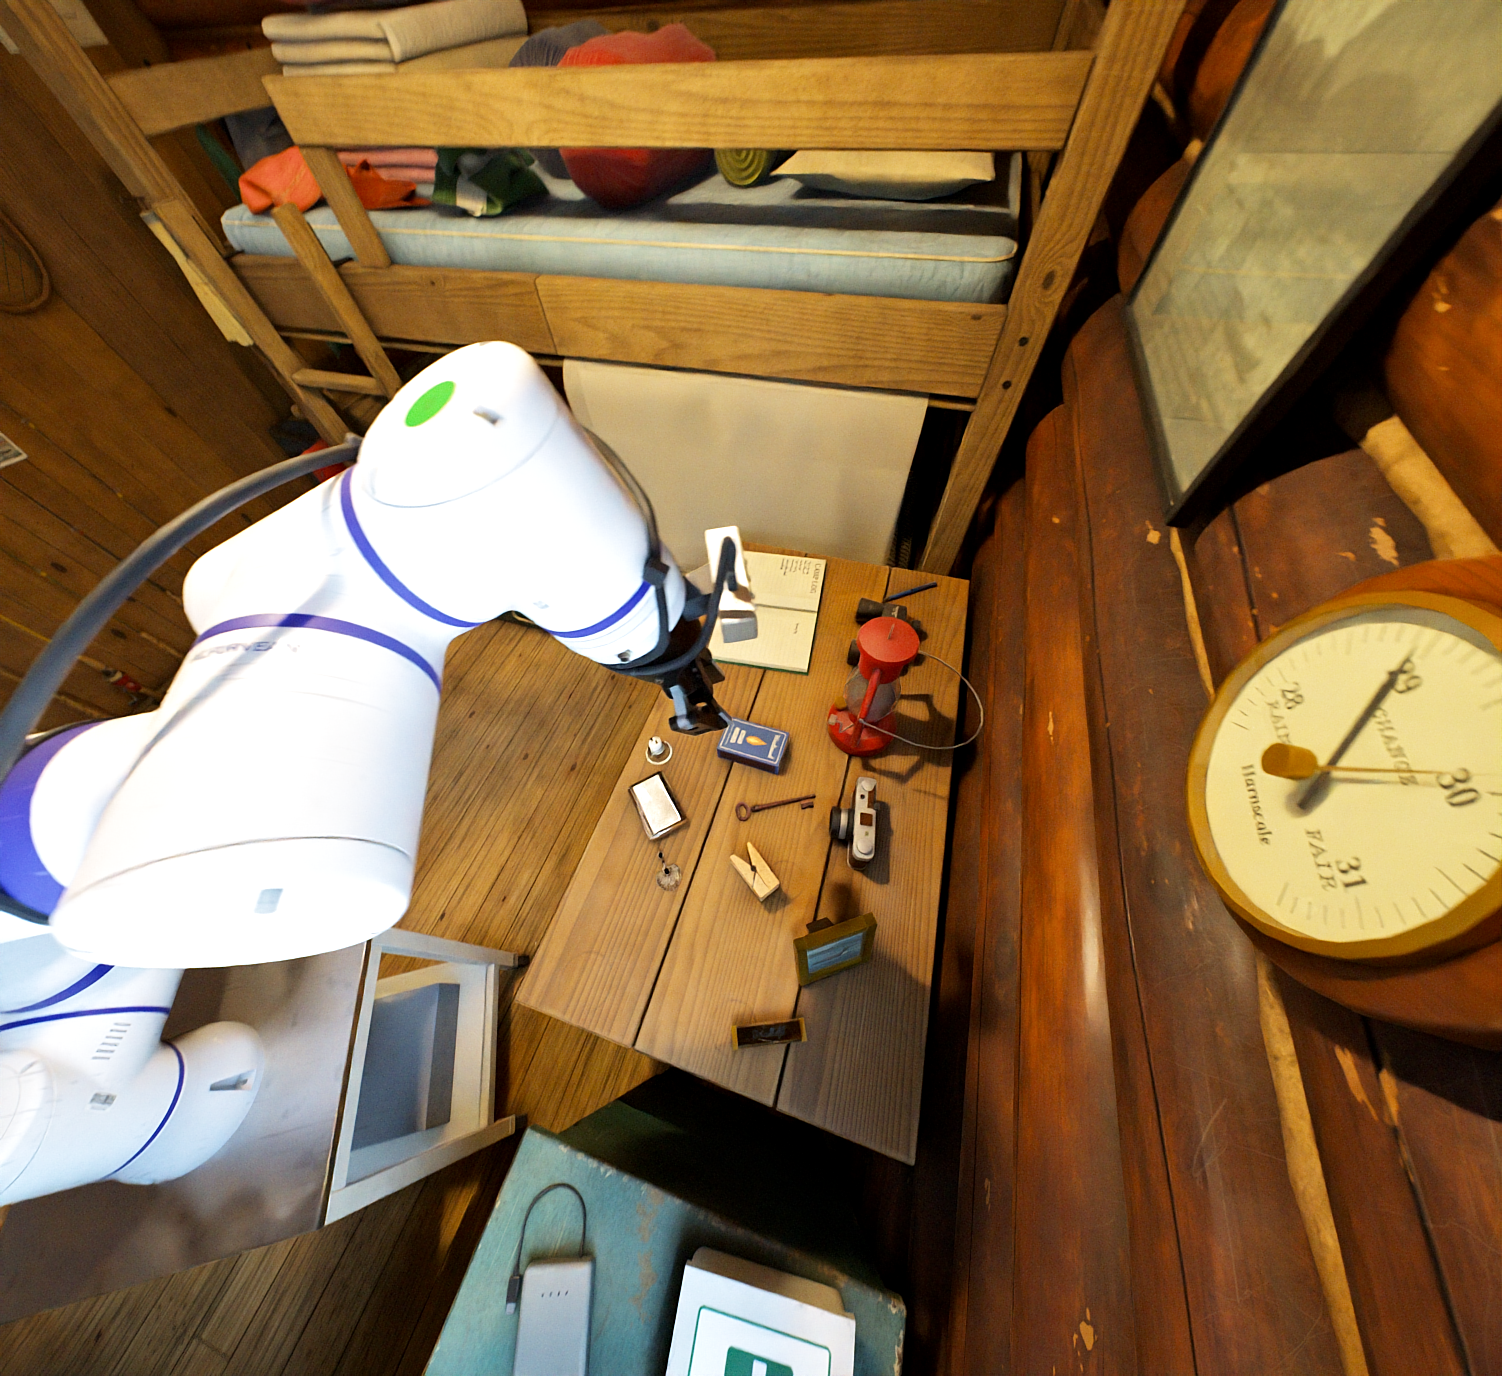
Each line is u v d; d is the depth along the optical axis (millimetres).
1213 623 358
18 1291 684
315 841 179
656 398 2282
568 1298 487
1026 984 483
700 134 768
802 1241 580
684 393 2175
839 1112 639
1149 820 383
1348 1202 201
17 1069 588
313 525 240
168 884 155
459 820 1778
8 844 177
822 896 784
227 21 1634
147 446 1911
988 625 1073
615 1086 1342
